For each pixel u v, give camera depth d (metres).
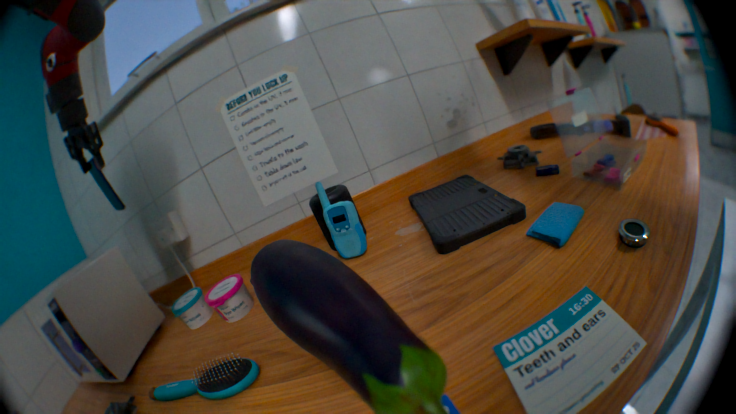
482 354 0.155
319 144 0.548
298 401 0.177
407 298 0.268
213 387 0.197
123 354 0.252
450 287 0.251
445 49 0.527
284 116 0.517
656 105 0.411
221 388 0.194
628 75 0.543
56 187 0.374
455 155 0.592
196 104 0.469
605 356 0.075
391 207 0.572
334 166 0.567
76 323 0.173
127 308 0.330
